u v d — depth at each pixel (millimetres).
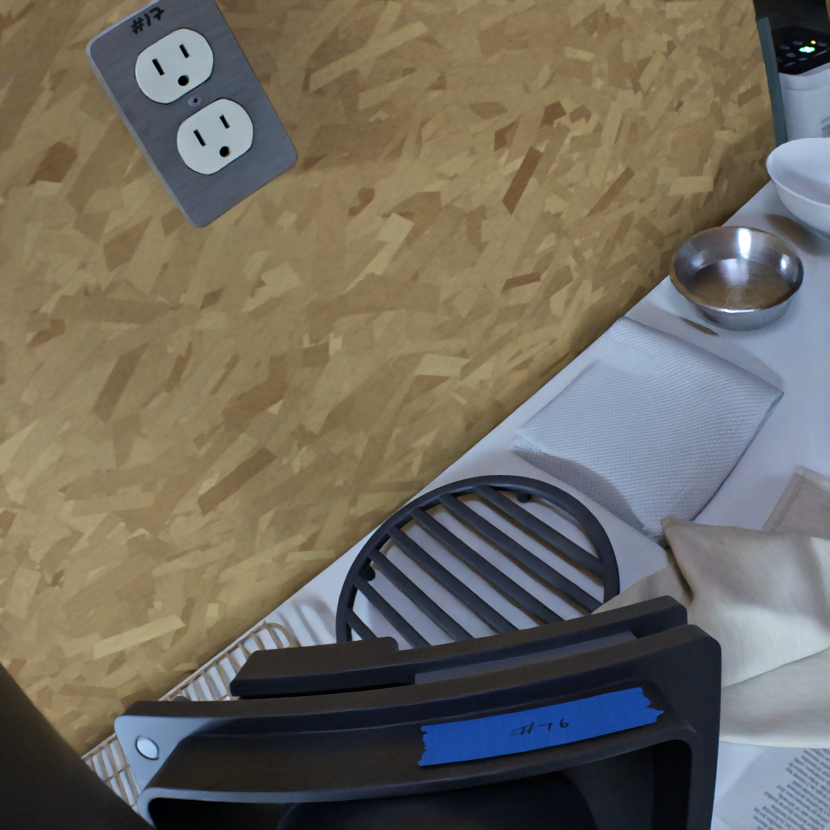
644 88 411
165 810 72
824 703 231
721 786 231
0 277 237
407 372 411
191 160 225
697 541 313
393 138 327
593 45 367
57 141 225
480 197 379
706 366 396
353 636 381
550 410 443
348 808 68
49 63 202
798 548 277
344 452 411
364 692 92
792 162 480
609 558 333
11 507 288
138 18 180
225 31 204
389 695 89
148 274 286
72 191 242
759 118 514
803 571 264
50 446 291
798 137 890
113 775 337
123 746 85
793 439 349
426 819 62
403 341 398
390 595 394
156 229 278
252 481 380
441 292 397
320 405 384
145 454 329
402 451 440
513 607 355
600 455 400
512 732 76
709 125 473
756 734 236
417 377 418
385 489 448
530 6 327
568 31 351
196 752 79
